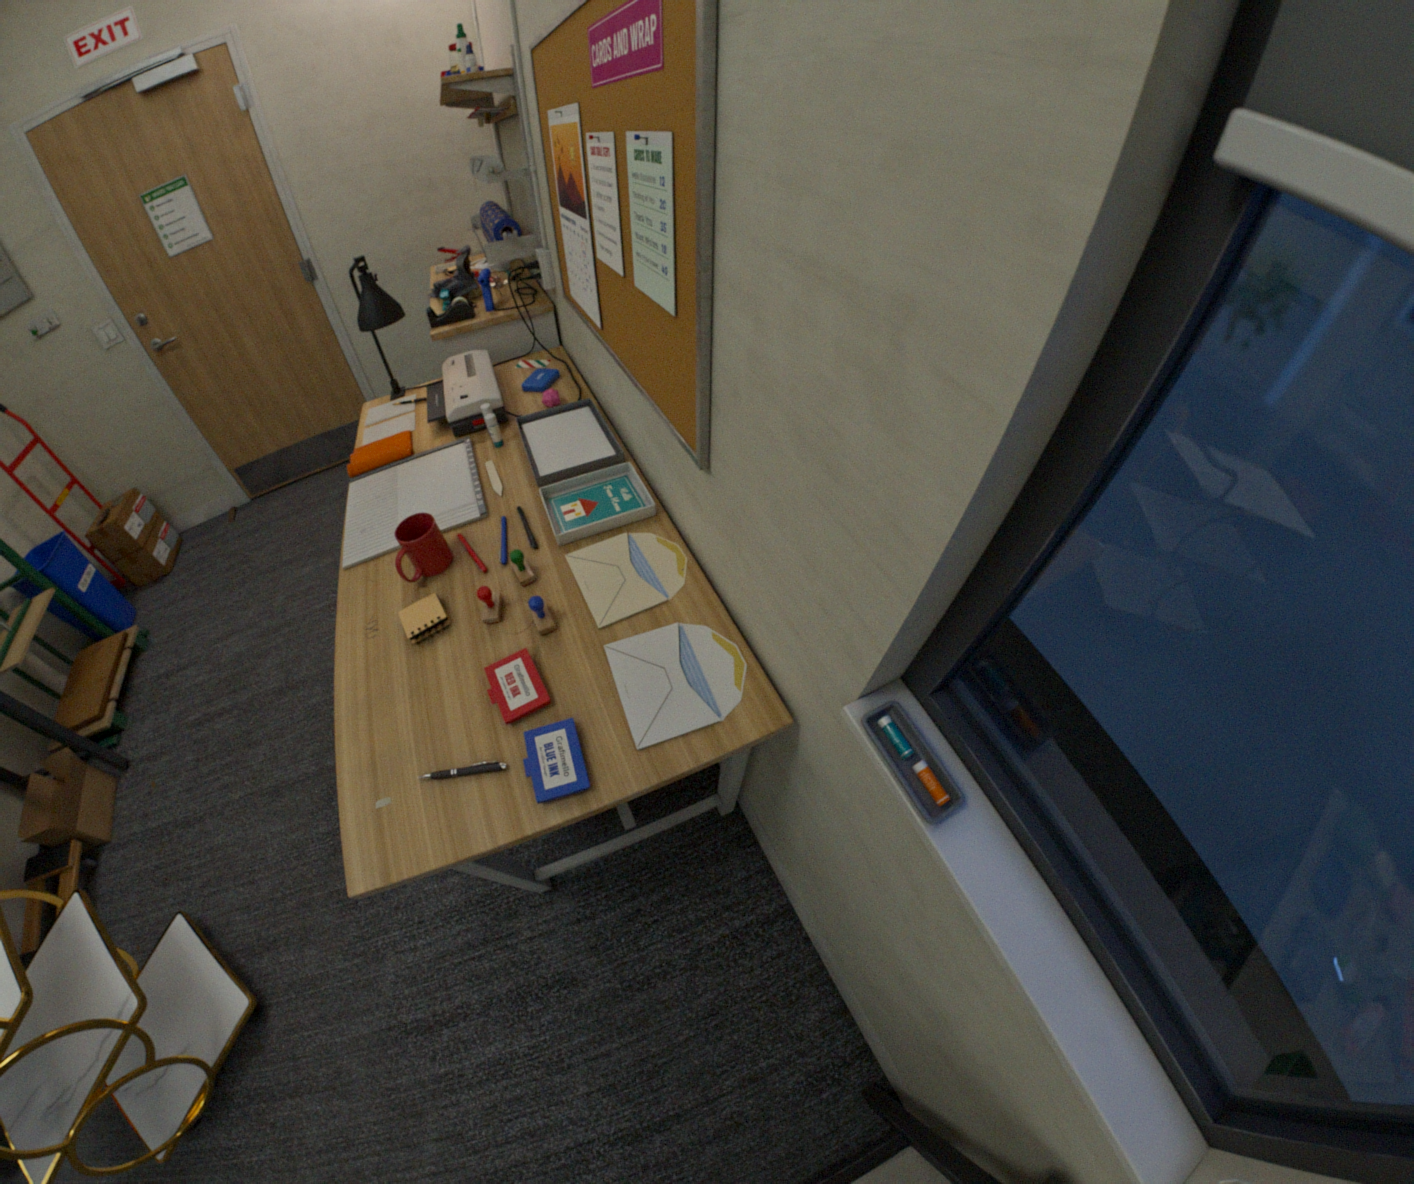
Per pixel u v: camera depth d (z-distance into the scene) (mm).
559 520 933
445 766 635
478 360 1248
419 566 829
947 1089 588
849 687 528
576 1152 763
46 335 1076
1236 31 81
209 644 1602
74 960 532
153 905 962
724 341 513
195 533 2045
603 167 595
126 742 1289
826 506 451
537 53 670
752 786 1144
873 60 196
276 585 1810
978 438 264
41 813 904
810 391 405
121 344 1324
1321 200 84
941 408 282
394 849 556
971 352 244
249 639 1627
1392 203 62
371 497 991
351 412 2192
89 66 586
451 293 1460
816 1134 796
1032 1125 374
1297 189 90
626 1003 997
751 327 451
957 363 256
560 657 753
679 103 366
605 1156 761
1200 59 94
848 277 306
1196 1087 228
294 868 1123
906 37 172
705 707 699
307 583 1818
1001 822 429
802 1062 907
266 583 1817
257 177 1233
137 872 1011
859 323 317
